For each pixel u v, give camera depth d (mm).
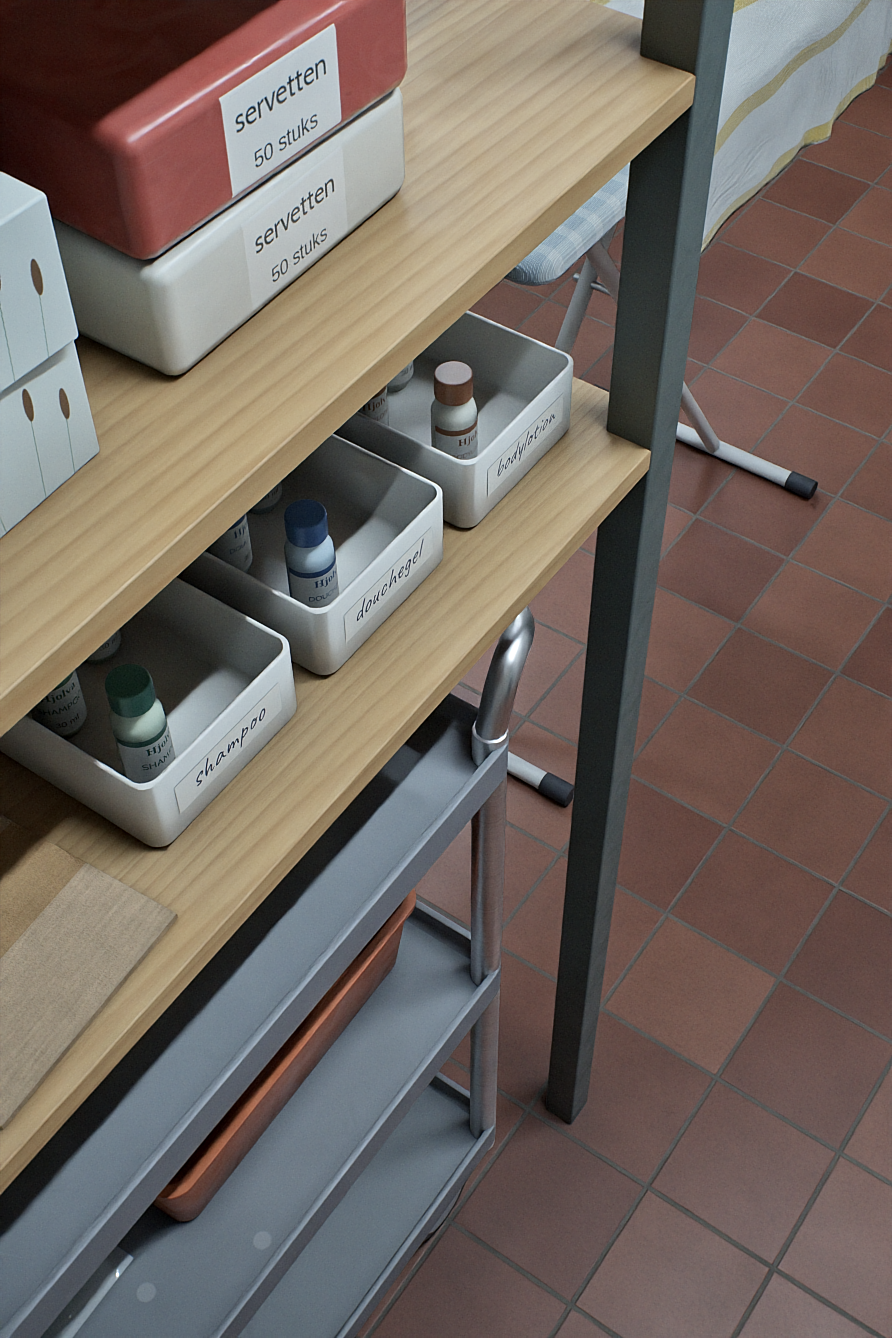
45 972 759
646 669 2158
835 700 2122
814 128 1633
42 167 605
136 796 769
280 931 1028
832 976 1864
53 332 564
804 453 2422
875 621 2209
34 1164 932
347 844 1069
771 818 2004
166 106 582
